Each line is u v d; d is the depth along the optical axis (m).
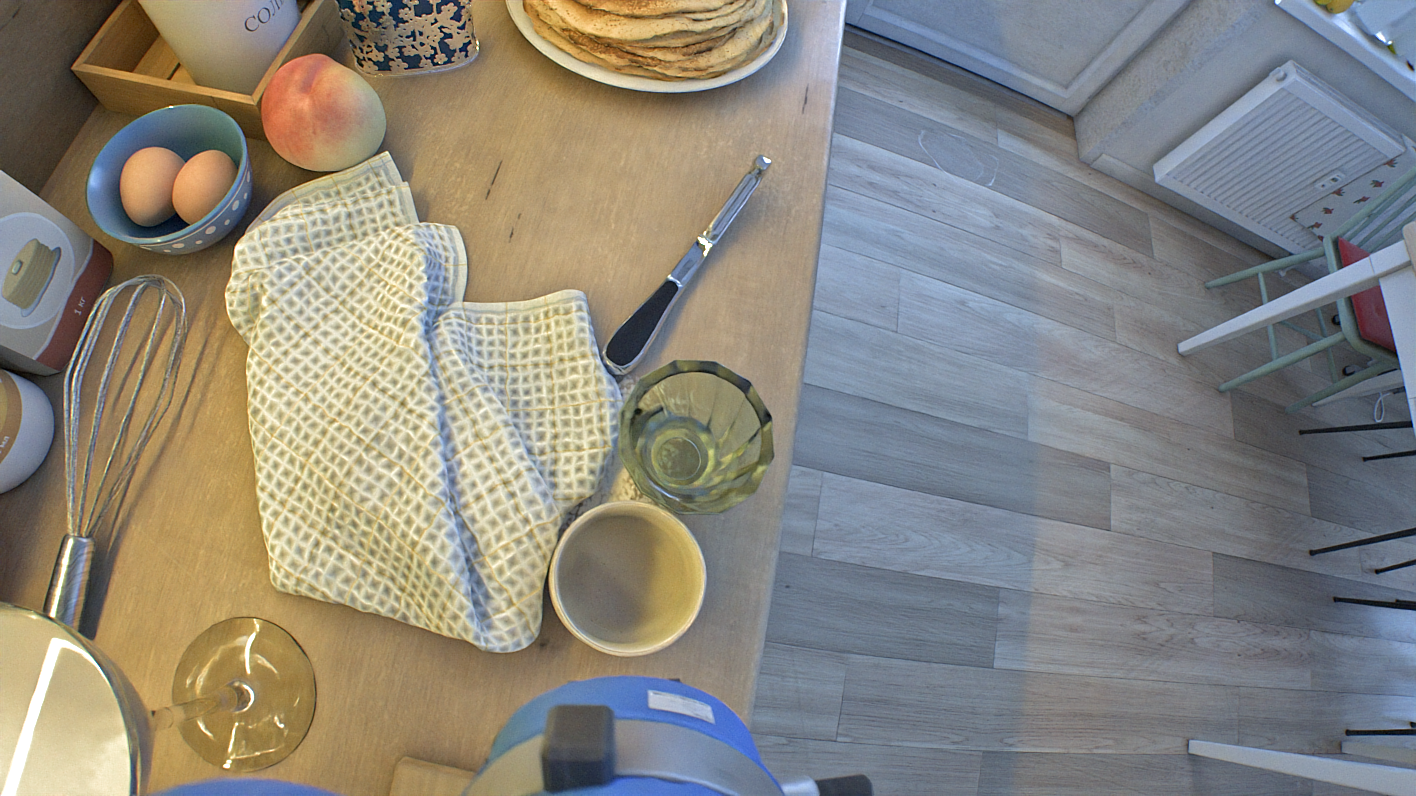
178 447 0.341
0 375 0.287
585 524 0.353
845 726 1.251
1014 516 1.484
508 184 0.445
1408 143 1.426
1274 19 1.296
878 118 1.763
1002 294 1.675
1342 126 1.417
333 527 0.328
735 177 0.491
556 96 0.477
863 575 1.356
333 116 0.361
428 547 0.317
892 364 1.524
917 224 1.674
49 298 0.309
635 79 0.474
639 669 0.372
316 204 0.378
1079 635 1.434
